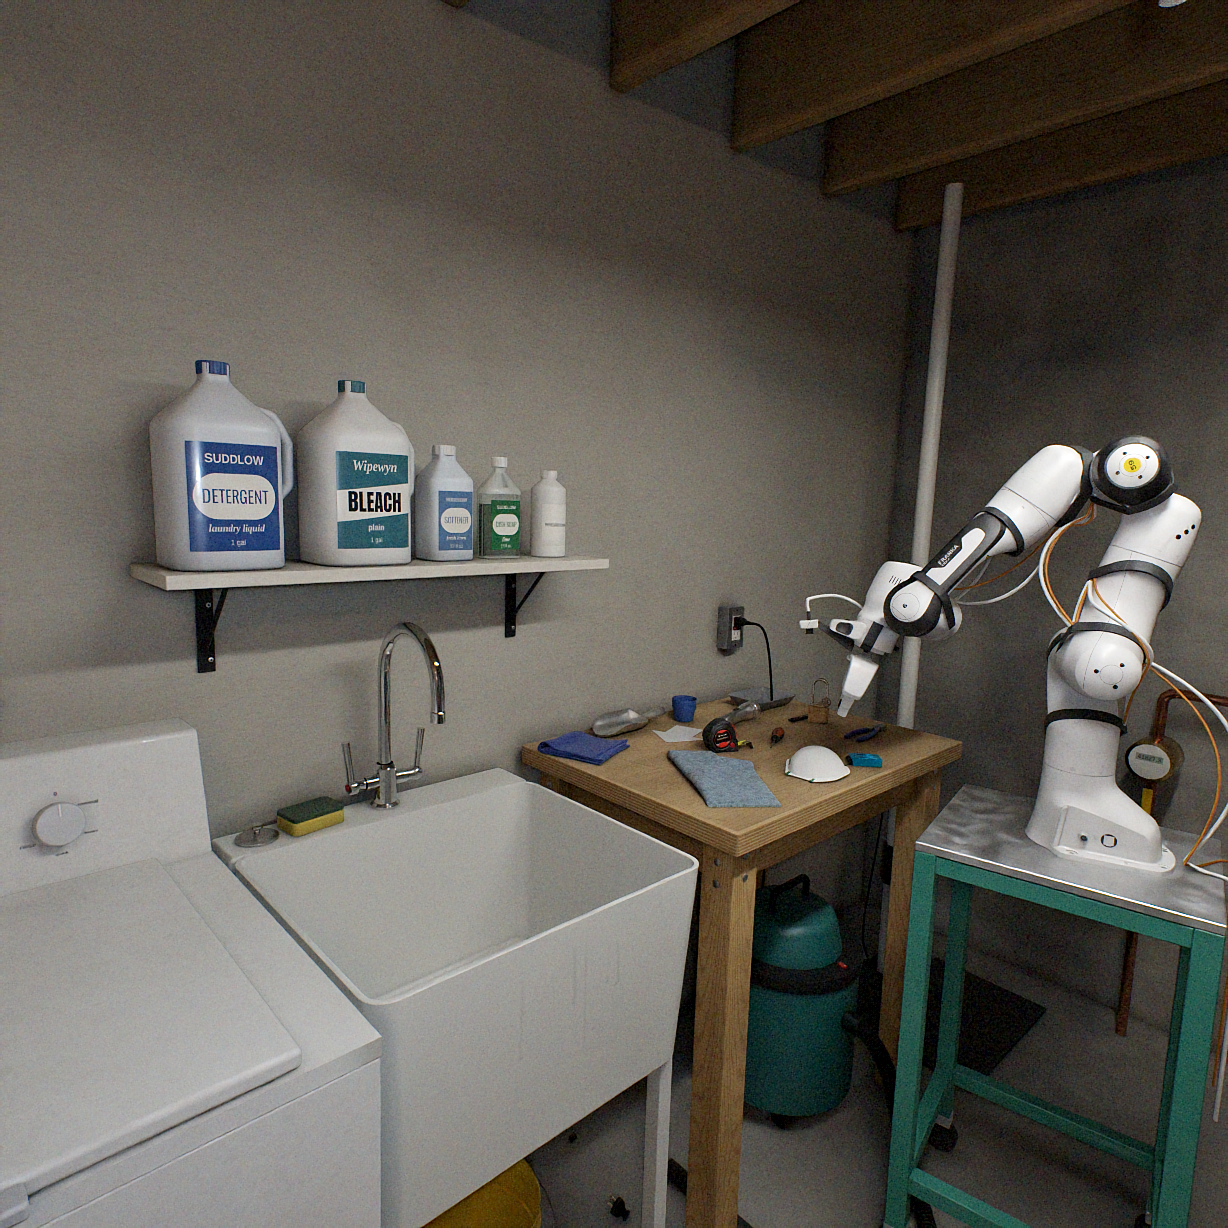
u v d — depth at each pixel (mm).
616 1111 1895
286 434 1230
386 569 1272
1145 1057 2155
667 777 1562
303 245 1316
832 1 1744
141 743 1110
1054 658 1422
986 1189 1722
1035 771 2460
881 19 1667
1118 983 2341
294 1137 722
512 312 1603
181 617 1263
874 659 2790
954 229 2151
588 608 1845
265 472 1151
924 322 2606
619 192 1750
